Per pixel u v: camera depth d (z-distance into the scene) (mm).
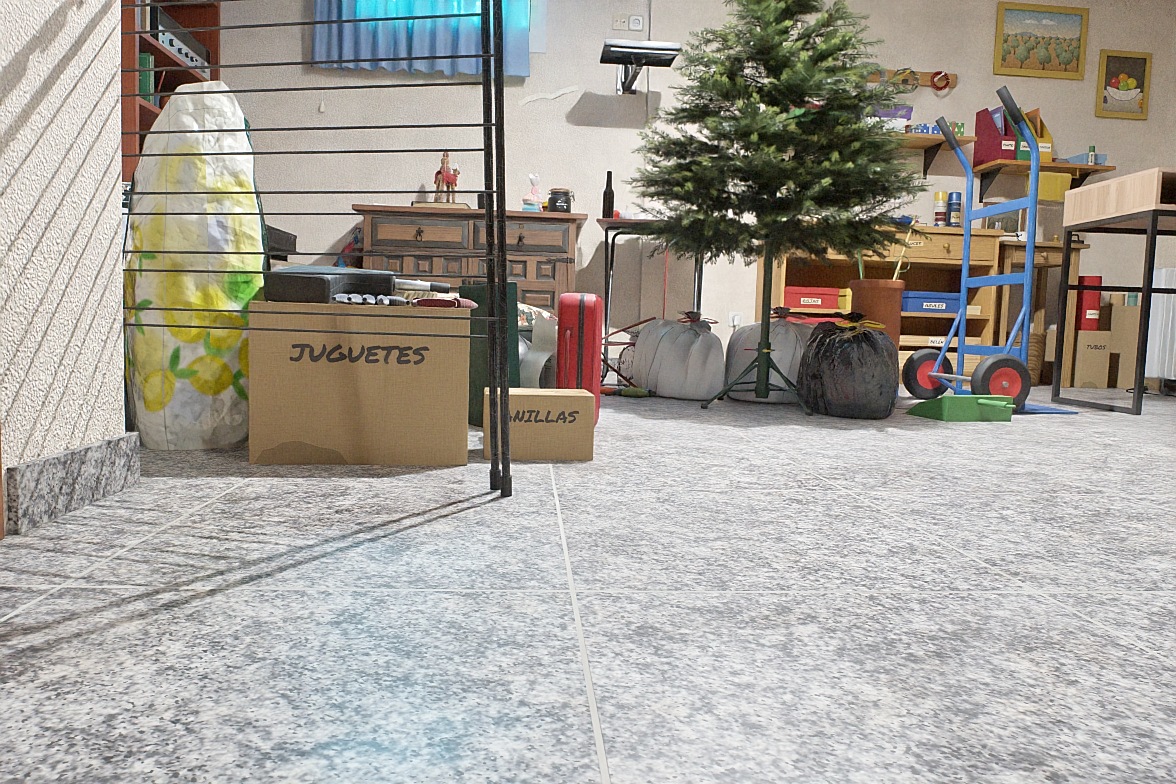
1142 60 4222
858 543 925
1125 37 4218
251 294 1455
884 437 1875
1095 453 1717
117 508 974
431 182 4009
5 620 614
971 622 679
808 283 4179
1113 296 4214
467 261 3714
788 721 498
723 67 2324
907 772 443
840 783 430
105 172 1026
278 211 3965
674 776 433
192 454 1361
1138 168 4284
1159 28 4228
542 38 3987
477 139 4009
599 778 429
